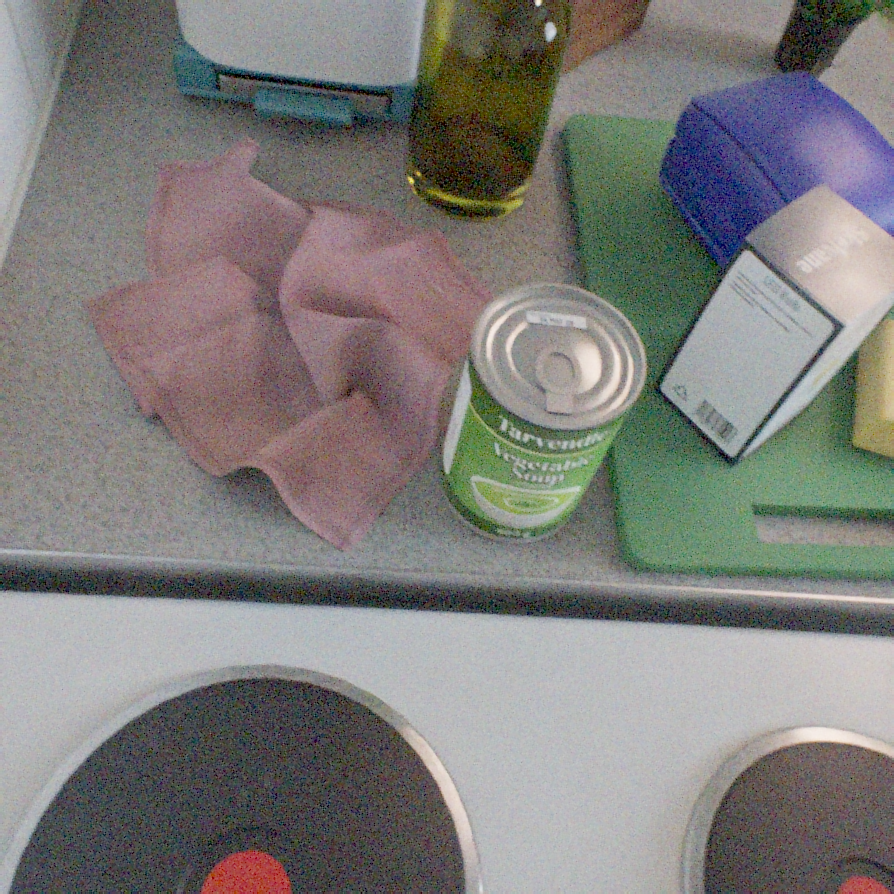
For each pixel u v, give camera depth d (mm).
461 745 428
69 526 438
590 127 621
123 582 457
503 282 556
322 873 386
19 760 400
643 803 427
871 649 484
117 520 443
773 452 503
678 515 474
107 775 394
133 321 497
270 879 384
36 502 442
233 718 413
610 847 415
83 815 385
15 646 424
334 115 581
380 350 485
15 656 422
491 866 404
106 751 399
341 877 386
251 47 557
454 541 462
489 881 401
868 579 484
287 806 397
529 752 431
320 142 595
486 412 390
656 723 447
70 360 485
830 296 402
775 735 448
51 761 402
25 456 454
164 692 418
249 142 548
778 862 414
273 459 438
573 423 374
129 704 418
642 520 469
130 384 481
